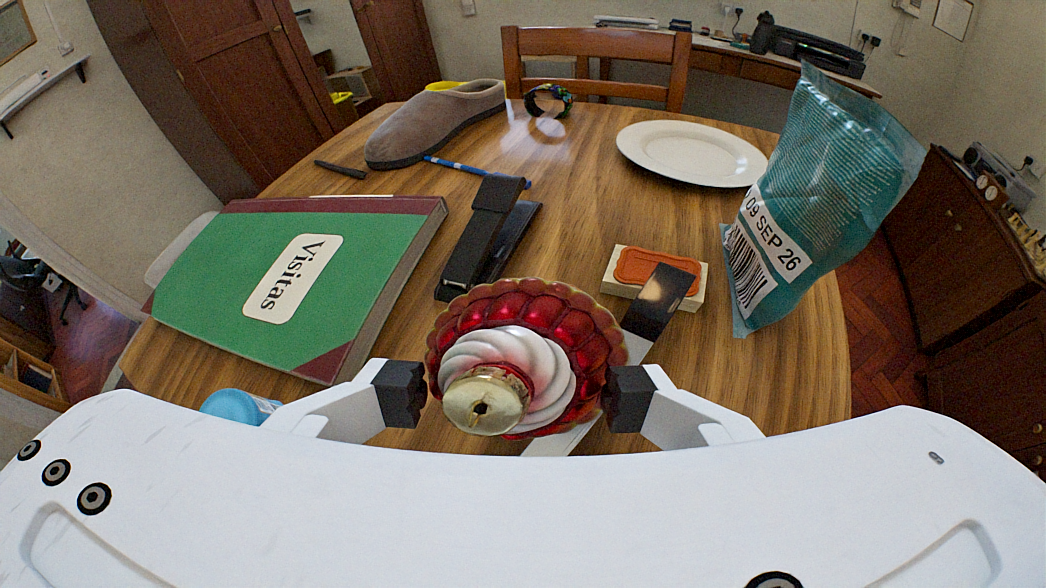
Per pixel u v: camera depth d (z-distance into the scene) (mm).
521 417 68
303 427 57
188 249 322
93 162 675
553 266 289
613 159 387
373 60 1354
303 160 474
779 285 192
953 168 645
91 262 812
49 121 370
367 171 417
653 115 469
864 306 990
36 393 613
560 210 332
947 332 665
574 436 165
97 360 1065
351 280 261
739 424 63
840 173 121
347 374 227
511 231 304
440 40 1705
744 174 337
